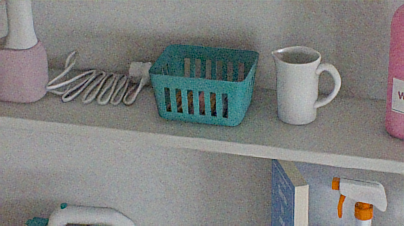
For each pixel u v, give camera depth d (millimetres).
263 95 1663
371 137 1513
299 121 1553
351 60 1627
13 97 1656
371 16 1588
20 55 1629
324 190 1738
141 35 1724
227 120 1553
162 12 1694
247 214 1804
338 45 1624
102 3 1721
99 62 1770
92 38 1755
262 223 1802
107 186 1871
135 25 1719
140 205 1866
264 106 1624
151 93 1683
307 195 1607
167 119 1590
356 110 1600
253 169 1763
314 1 1606
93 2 1726
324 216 1758
